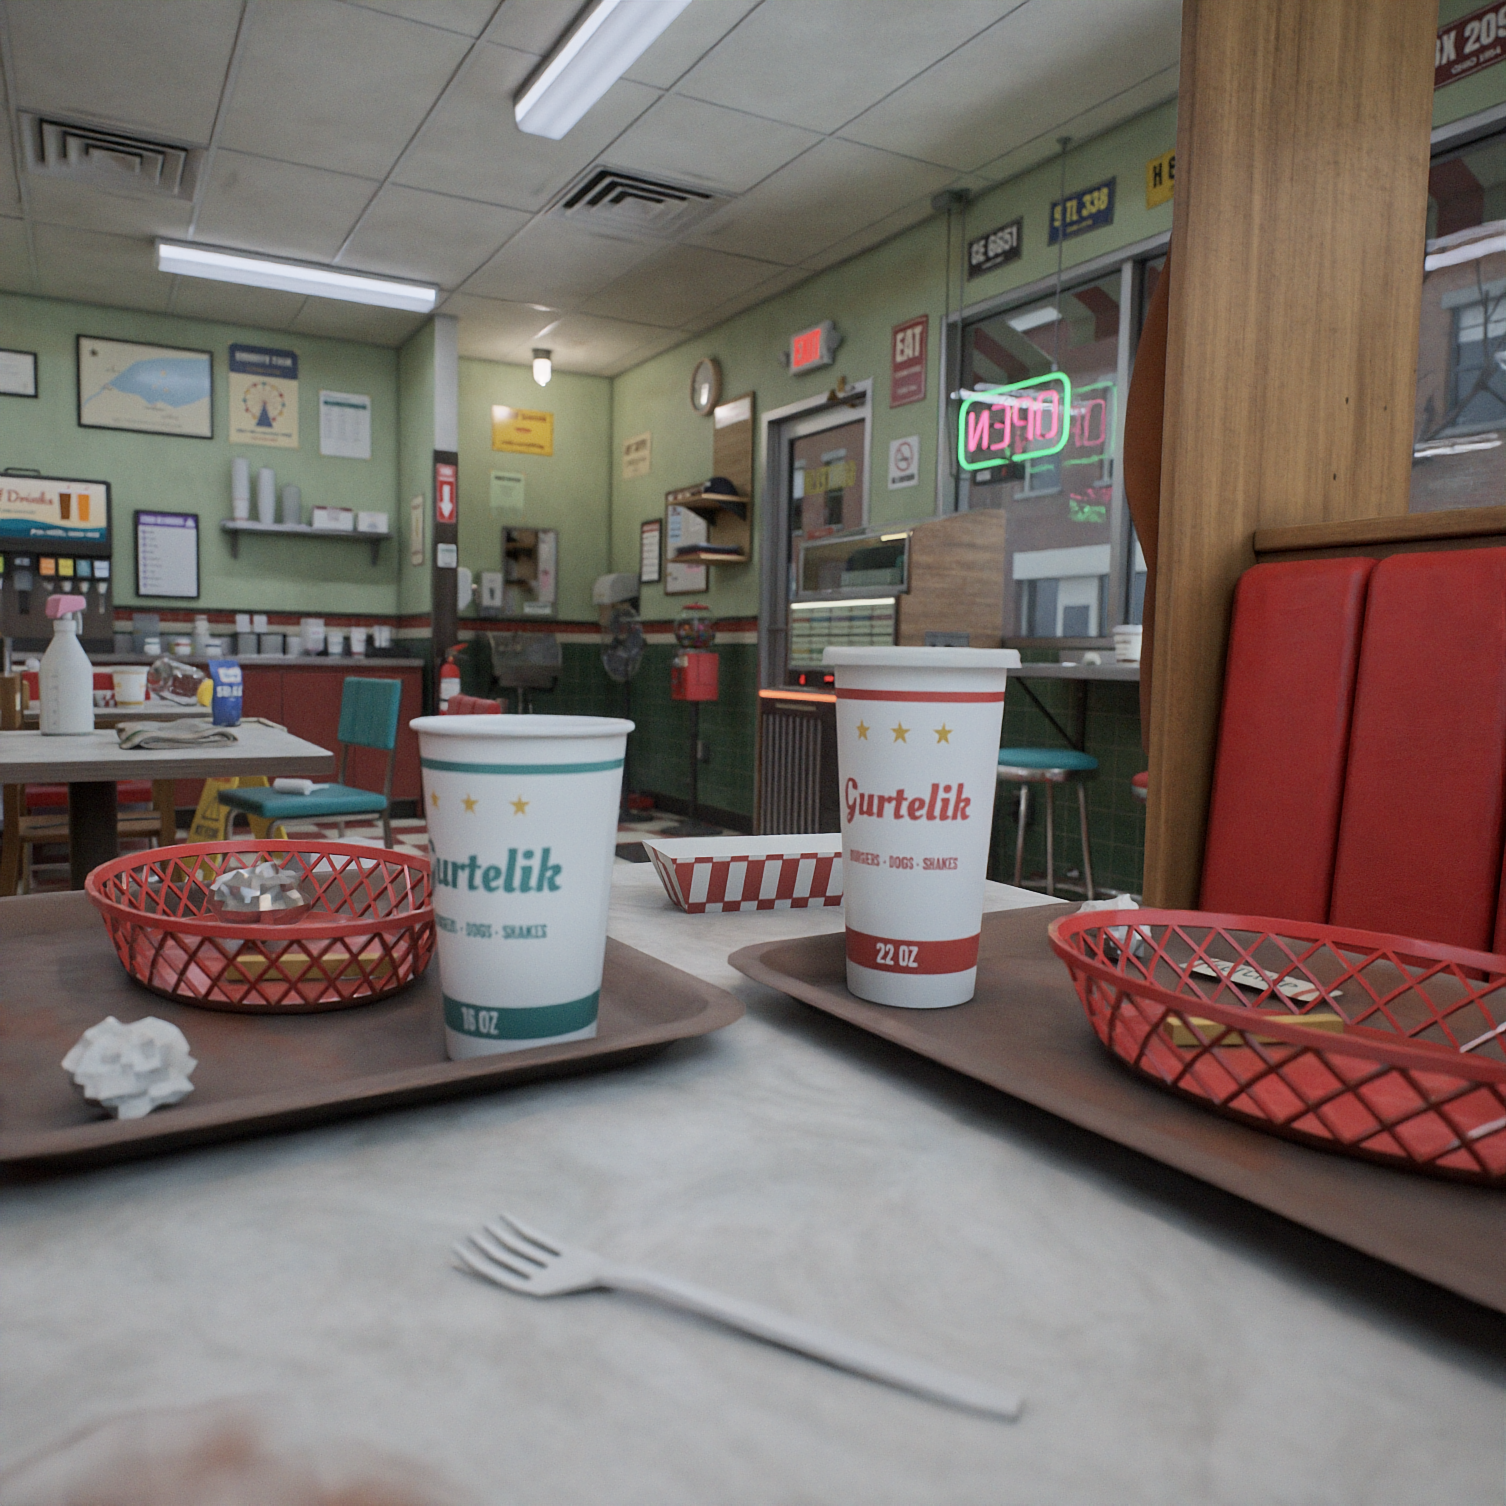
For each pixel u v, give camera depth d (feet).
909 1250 1.096
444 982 1.539
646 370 23.501
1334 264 4.307
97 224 16.442
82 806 6.667
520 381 24.029
